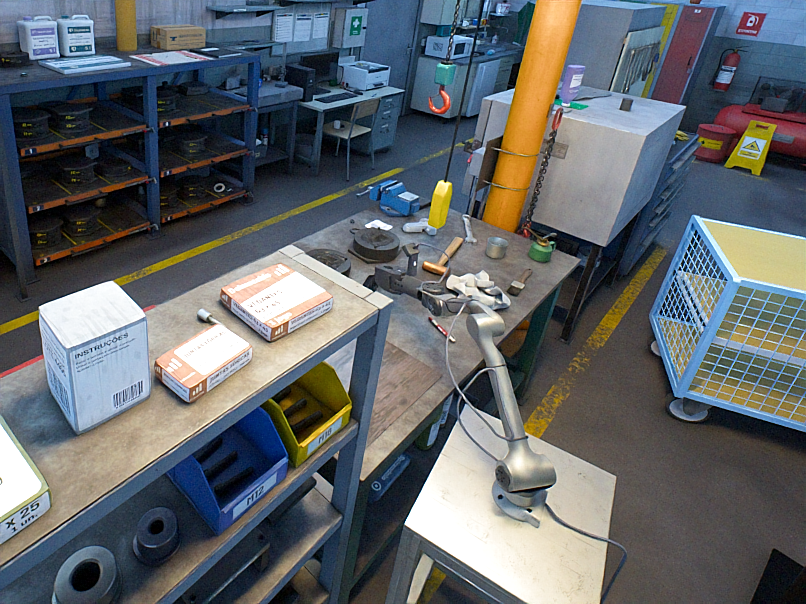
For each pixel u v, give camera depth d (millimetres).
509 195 2507
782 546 1919
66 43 3266
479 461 1316
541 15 2214
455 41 6288
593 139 2532
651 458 2228
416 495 1821
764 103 5822
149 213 3576
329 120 5536
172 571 791
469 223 2438
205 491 836
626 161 2457
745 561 1861
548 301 2254
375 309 946
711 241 2359
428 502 1208
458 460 1315
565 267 2148
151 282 3160
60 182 3238
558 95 2905
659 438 2327
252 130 3962
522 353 2398
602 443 2282
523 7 7685
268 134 5171
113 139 3981
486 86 6904
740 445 2322
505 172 2484
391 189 2479
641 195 2882
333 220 4045
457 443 1361
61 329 639
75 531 584
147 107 3262
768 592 1739
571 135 2597
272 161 4606
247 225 3888
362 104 4589
